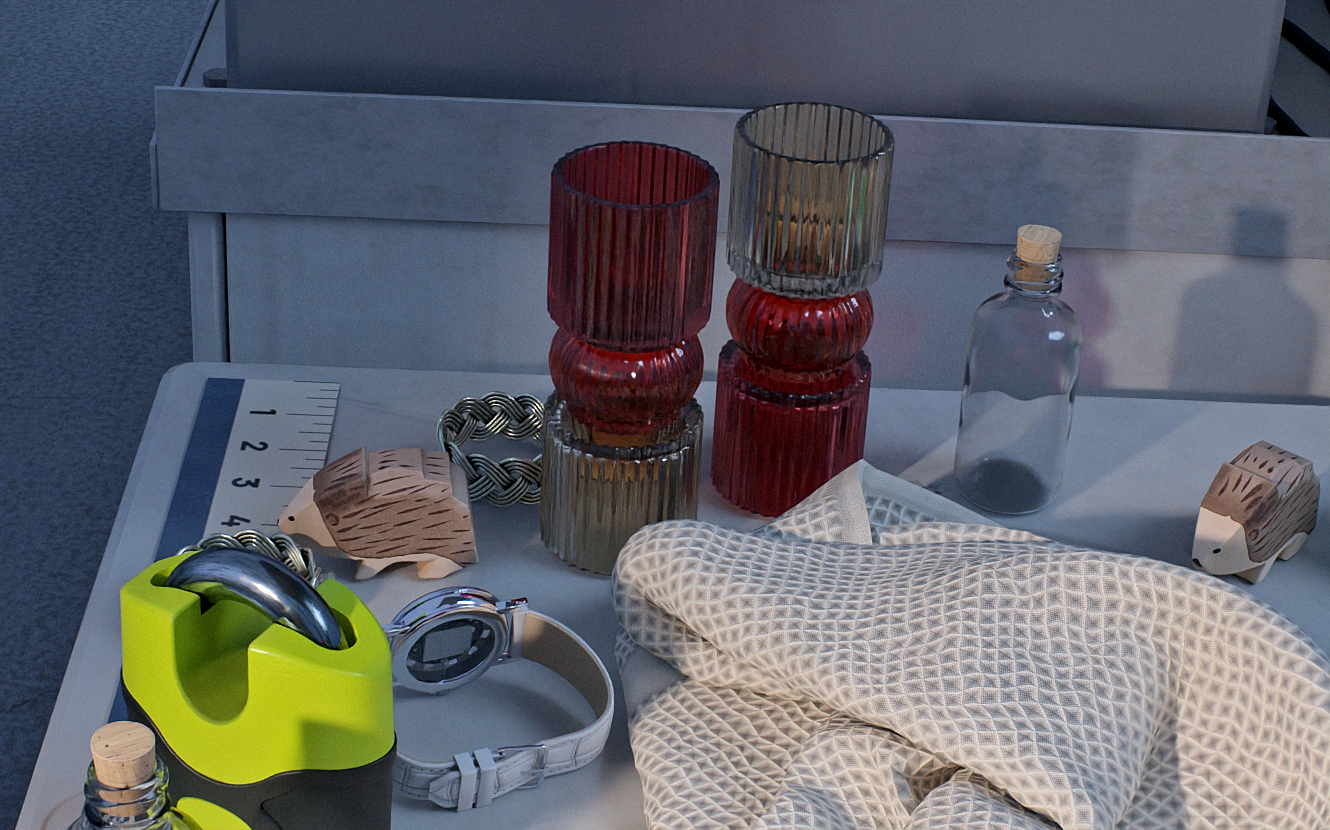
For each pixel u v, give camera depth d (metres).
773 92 0.995
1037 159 0.991
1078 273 1.018
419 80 0.991
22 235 2.958
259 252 1.009
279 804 0.659
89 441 2.551
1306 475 0.857
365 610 0.660
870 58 0.989
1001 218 1.003
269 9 0.975
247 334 1.026
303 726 0.646
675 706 0.753
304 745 0.649
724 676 0.754
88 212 3.022
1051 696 0.689
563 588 0.835
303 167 0.988
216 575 0.652
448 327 1.026
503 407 0.909
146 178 3.116
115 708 0.761
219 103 0.974
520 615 0.765
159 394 0.937
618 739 0.764
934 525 0.793
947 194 0.998
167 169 0.987
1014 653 0.700
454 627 0.763
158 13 3.616
